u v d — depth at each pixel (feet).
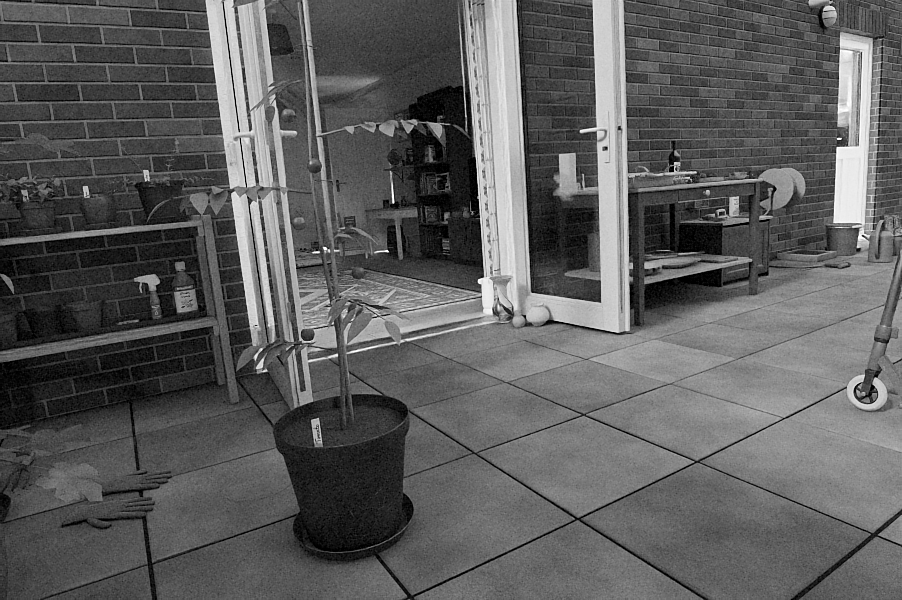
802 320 9.739
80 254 7.624
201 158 8.255
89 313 7.204
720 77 14.053
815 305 10.677
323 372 8.853
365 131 25.759
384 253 26.034
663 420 6.199
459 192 20.516
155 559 4.356
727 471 5.040
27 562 4.386
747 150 15.000
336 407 4.925
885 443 5.264
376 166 26.256
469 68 11.763
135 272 8.004
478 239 19.151
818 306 10.585
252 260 8.503
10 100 6.995
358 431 4.386
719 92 14.103
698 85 13.654
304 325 12.154
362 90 27.653
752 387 6.918
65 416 7.675
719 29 13.808
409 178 23.087
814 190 17.028
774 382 7.019
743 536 4.108
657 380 7.427
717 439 5.653
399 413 4.696
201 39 8.038
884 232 14.493
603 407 6.711
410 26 17.700
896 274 5.679
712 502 4.575
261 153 6.282
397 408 4.746
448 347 9.756
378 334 11.010
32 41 7.030
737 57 14.304
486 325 11.093
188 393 8.306
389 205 26.834
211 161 8.333
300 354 6.765
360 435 4.314
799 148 16.306
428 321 11.791
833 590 3.488
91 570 4.247
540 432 6.160
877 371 5.867
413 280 17.224
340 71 23.304
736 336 9.102
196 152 8.227
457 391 7.590
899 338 8.316
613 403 6.818
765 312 10.467
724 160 14.539
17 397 7.448
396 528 4.460
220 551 4.419
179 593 3.948
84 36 7.310
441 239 22.651
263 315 8.639
